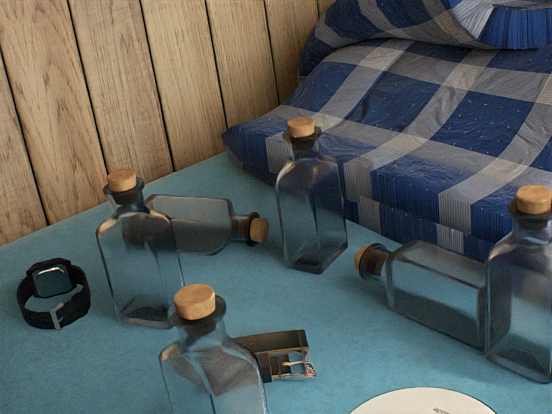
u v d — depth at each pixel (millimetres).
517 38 782
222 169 964
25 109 944
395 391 551
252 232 764
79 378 629
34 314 692
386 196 742
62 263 740
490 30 783
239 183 928
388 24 896
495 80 789
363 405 544
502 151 718
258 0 1104
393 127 819
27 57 929
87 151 1007
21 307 700
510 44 783
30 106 947
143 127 1047
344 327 637
